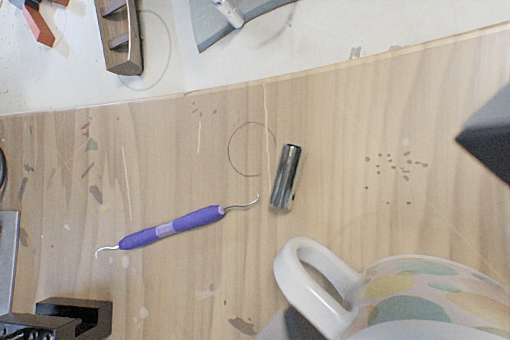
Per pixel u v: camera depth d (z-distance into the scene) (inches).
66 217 10.73
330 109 6.56
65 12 12.14
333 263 5.86
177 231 8.09
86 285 10.13
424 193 5.72
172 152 8.69
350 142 6.34
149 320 8.85
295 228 6.86
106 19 10.54
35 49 12.97
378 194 6.07
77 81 11.88
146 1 10.28
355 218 6.25
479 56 5.46
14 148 12.13
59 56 12.33
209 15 9.03
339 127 6.45
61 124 10.97
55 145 11.10
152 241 8.94
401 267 5.01
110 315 9.45
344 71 6.45
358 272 6.22
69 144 10.77
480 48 5.46
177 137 8.61
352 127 6.33
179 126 8.59
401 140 5.91
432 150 5.69
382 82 6.10
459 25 6.27
